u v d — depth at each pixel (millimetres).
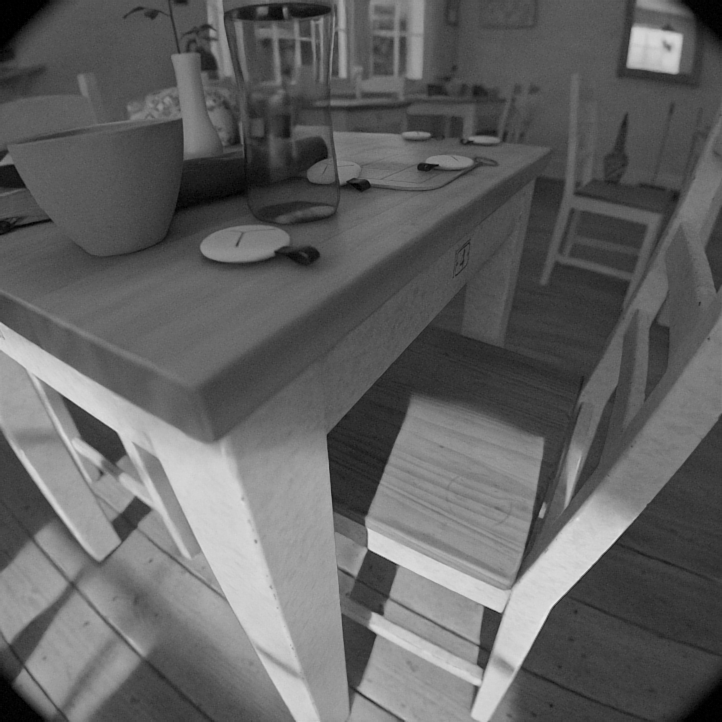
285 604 282
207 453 196
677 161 3527
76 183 195
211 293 193
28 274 222
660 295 482
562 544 315
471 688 653
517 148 603
